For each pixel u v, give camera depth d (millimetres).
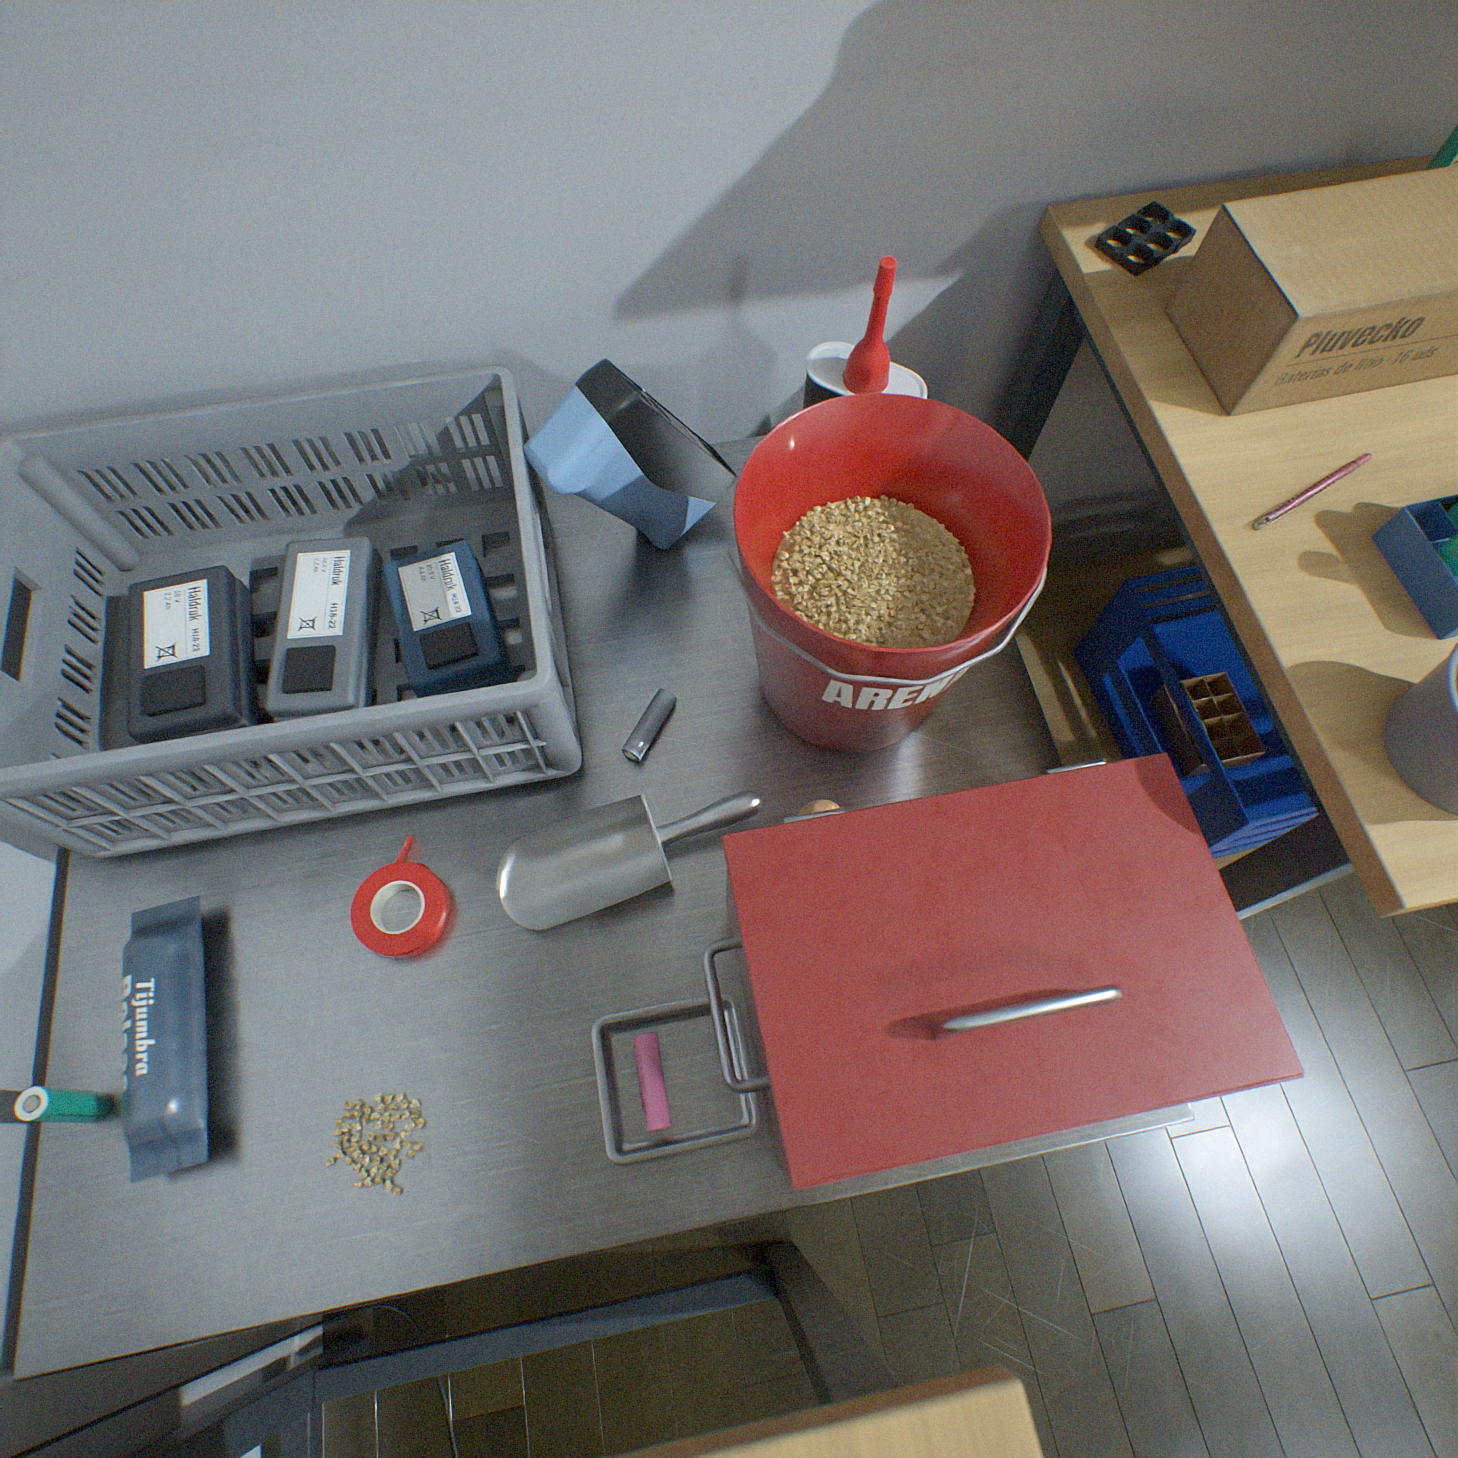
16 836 716
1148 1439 1030
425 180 654
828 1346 553
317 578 791
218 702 733
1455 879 526
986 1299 1085
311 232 672
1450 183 642
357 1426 1031
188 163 613
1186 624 1207
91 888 731
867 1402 361
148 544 837
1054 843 590
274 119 599
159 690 729
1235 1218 1122
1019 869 582
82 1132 657
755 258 765
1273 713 637
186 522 882
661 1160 651
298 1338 1010
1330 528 629
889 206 746
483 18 571
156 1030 637
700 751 784
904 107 674
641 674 815
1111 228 741
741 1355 1061
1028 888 577
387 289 725
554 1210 638
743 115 656
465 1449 1022
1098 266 736
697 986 702
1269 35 679
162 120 587
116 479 763
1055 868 583
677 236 733
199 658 749
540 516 800
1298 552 621
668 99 636
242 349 749
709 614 841
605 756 782
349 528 865
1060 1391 1048
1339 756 558
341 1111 664
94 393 759
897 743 788
